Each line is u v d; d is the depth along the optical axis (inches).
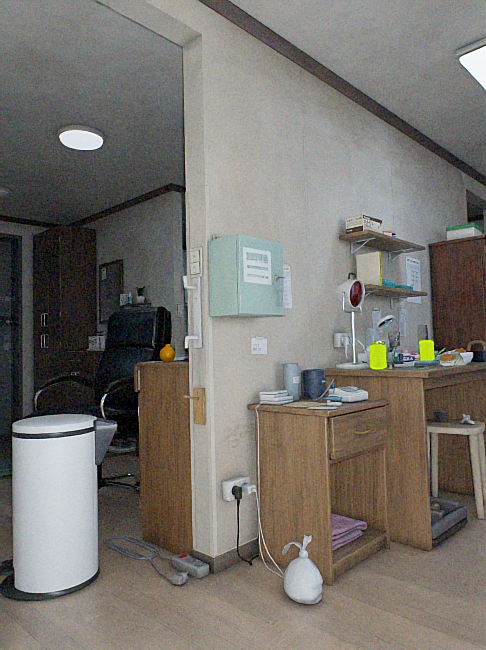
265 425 77.66
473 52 93.74
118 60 96.16
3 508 107.12
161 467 84.05
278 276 77.32
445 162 148.49
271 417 76.83
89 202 187.18
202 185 76.91
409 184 129.49
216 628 59.06
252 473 80.54
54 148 136.81
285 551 68.82
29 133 127.05
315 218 97.51
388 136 122.29
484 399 105.95
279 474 75.50
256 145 85.79
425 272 133.71
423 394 80.68
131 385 100.46
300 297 92.54
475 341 125.07
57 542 68.22
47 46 91.17
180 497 80.36
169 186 168.54
